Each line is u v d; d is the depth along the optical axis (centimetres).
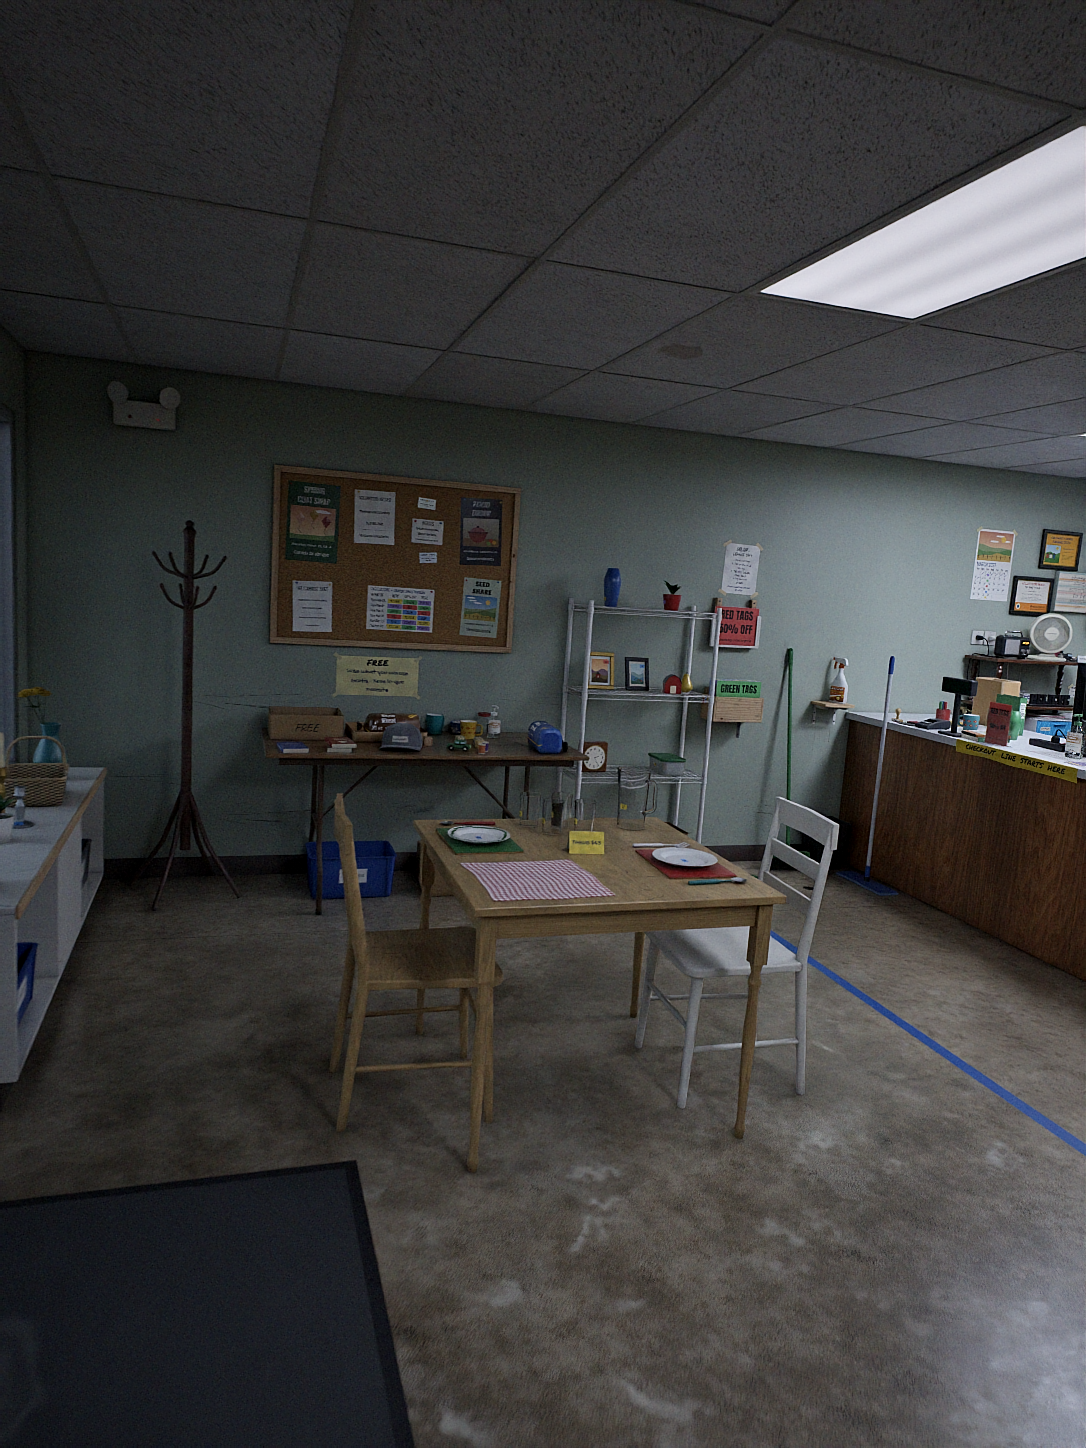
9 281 322.2
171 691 472.5
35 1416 178.3
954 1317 219.1
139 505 455.6
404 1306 211.5
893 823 549.7
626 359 374.9
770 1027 360.5
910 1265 235.4
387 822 514.7
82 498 448.0
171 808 480.9
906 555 584.9
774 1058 336.5
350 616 491.2
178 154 211.6
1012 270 250.9
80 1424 177.3
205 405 457.4
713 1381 196.9
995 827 476.5
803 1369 201.5
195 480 461.1
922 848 526.3
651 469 528.2
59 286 324.0
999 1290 228.8
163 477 456.8
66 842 349.1
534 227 241.4
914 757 533.9
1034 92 163.7
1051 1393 199.5
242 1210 238.7
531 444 506.5
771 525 555.0
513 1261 227.7
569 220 235.3
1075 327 294.7
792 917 486.5
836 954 439.5
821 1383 198.2
